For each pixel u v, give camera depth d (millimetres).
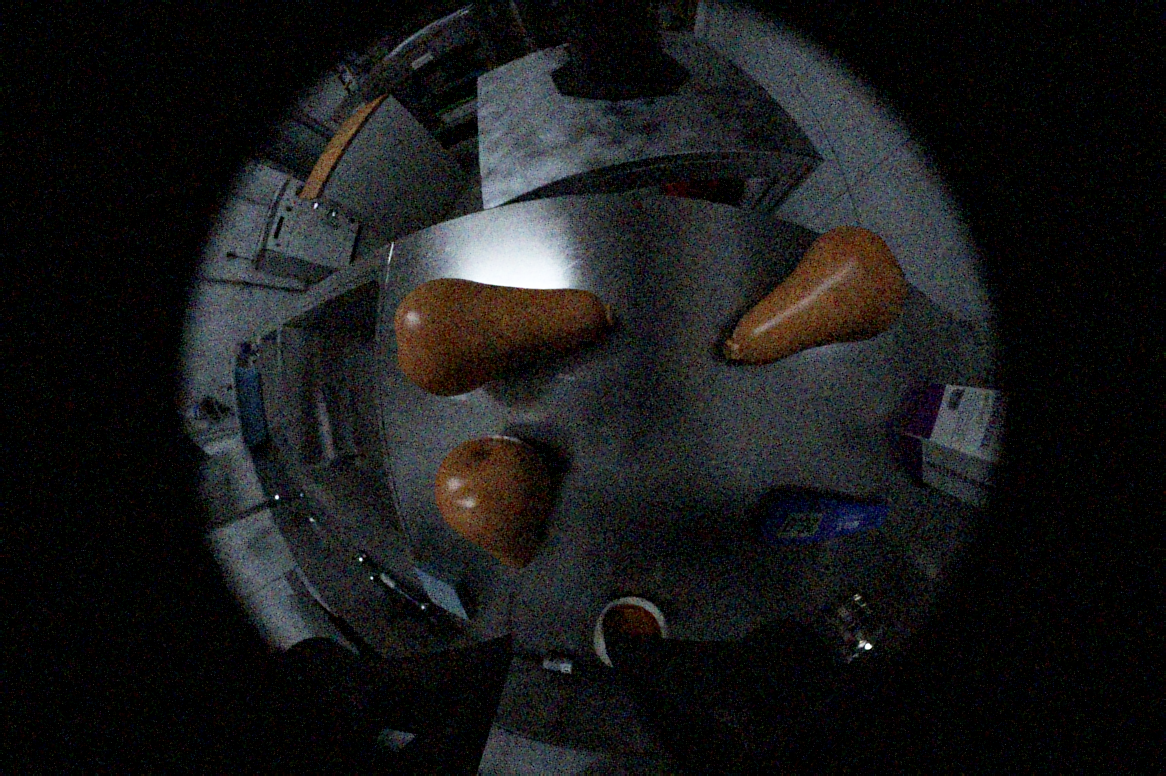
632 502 137
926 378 79
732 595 134
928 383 78
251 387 321
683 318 120
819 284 67
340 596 161
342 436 456
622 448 134
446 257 139
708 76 117
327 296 178
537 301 95
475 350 88
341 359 446
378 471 457
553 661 163
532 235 128
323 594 140
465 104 656
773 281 108
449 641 190
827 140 165
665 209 113
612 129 159
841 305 62
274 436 369
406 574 216
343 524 245
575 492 142
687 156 158
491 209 130
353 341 454
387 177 576
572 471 141
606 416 133
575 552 149
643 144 158
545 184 180
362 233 1206
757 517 125
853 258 51
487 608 183
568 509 145
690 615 143
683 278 118
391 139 441
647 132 154
